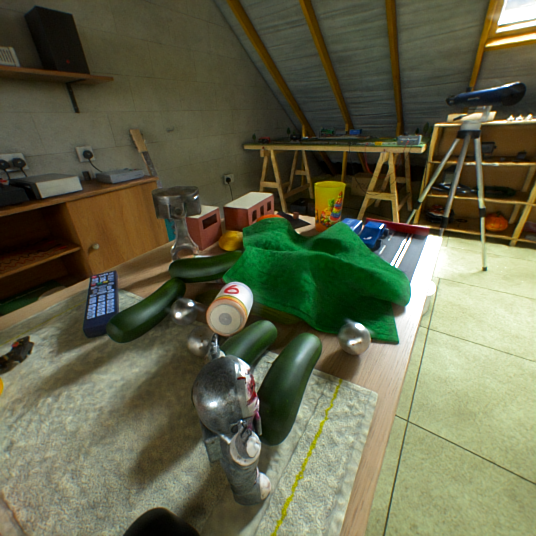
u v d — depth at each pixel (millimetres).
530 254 2131
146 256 685
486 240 2390
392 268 550
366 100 3032
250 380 184
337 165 4751
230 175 3035
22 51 1502
